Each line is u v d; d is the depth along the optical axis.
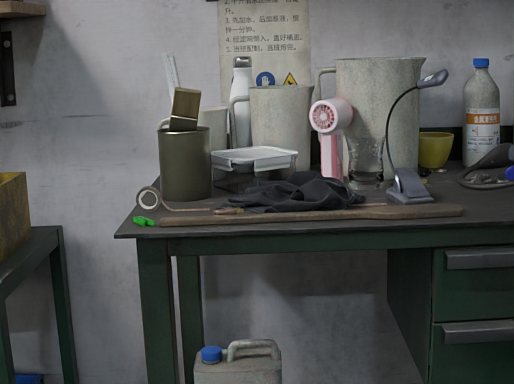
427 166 1.670
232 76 1.751
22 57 1.752
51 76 1.760
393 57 1.663
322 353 1.878
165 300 1.249
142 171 1.799
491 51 1.727
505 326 1.223
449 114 1.758
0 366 1.356
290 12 1.720
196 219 1.229
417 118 1.570
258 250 1.230
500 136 1.751
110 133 1.783
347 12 1.718
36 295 1.865
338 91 1.584
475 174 1.454
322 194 1.290
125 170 1.799
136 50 1.745
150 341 1.264
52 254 1.809
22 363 1.902
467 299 1.239
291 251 1.229
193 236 1.197
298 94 1.572
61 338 1.851
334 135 1.499
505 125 1.747
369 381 1.891
